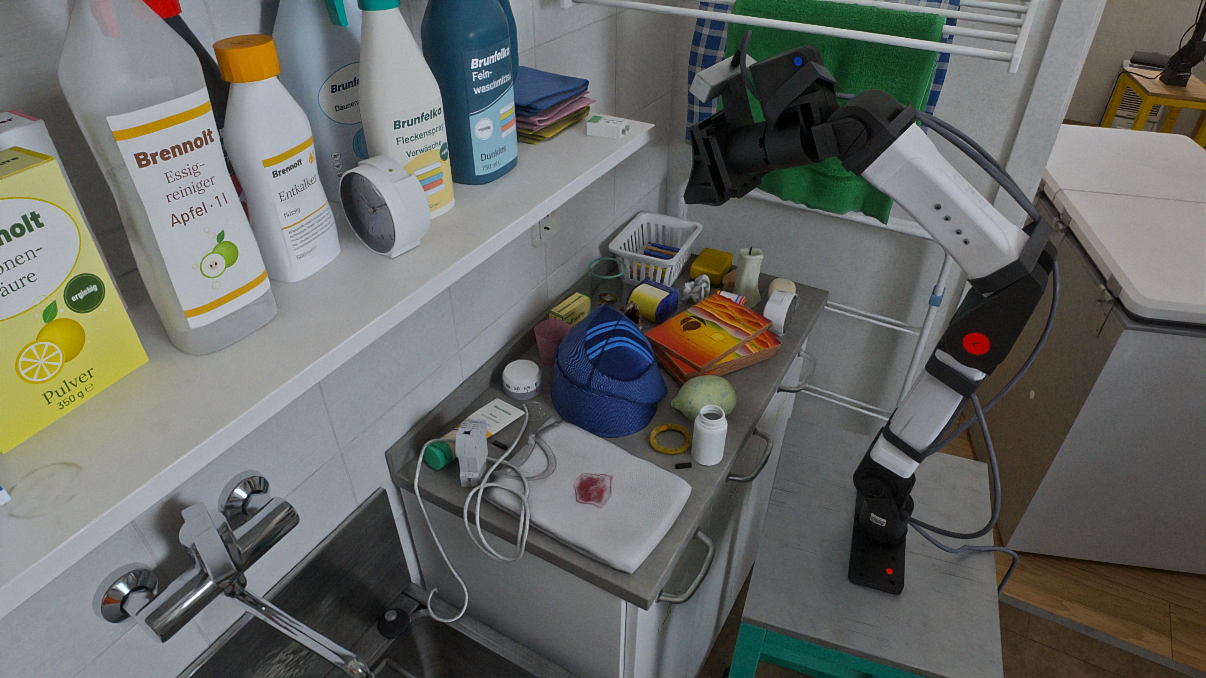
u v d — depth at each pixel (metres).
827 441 1.143
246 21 0.648
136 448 0.448
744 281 1.354
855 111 0.700
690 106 1.287
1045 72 1.145
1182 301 1.461
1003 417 2.094
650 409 1.127
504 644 1.086
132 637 0.738
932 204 0.710
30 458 0.440
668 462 1.064
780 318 1.268
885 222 1.025
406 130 0.631
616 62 1.272
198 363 0.517
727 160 0.833
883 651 0.856
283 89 0.544
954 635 0.871
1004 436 2.071
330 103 0.668
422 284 0.602
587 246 1.391
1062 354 1.777
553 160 0.811
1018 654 1.752
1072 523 1.873
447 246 0.654
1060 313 1.811
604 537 0.925
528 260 1.216
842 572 0.947
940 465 1.100
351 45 0.662
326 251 0.622
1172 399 1.591
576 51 1.148
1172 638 1.775
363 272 0.618
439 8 0.664
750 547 1.728
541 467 1.042
